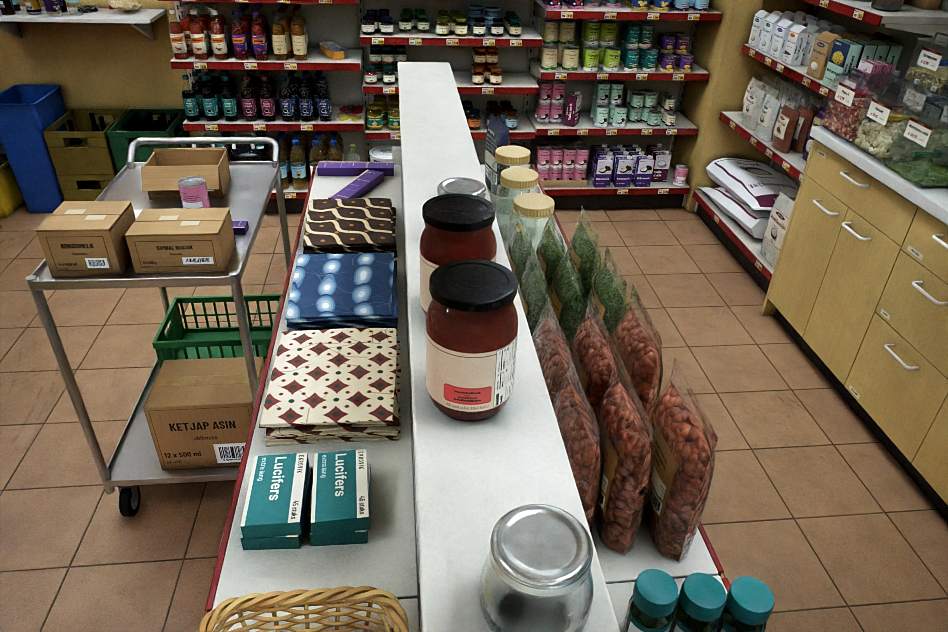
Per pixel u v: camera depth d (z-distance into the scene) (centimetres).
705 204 395.3
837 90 262.4
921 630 190.8
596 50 371.4
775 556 209.8
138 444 217.8
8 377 268.0
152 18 350.4
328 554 79.4
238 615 66.5
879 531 219.2
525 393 64.5
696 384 278.9
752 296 338.7
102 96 392.1
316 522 77.8
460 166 112.2
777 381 282.4
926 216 220.8
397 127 382.5
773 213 329.6
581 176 405.2
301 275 124.6
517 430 60.2
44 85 383.4
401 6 378.5
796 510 225.3
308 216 144.8
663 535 79.8
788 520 221.7
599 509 82.0
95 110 393.4
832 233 268.9
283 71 390.3
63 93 389.0
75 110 392.2
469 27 375.6
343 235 138.4
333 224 142.2
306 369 101.8
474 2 381.4
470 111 384.1
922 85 253.1
